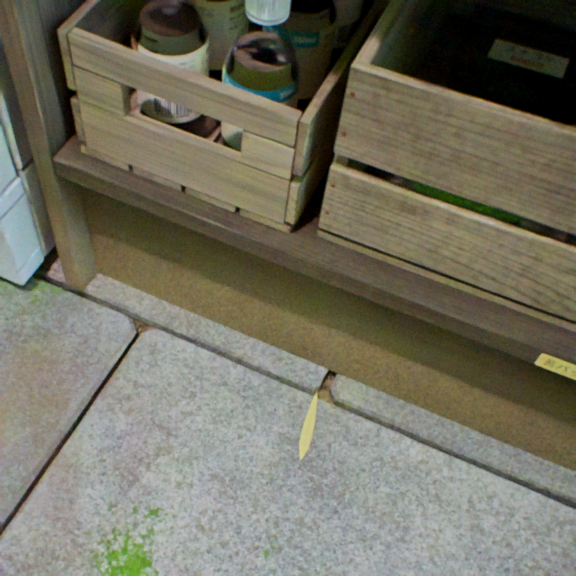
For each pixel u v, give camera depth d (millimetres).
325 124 593
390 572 685
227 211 653
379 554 693
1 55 642
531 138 484
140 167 660
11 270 800
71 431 759
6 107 673
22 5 563
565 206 512
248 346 816
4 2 557
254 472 732
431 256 599
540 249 548
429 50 783
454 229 567
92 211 768
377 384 784
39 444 735
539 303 589
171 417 760
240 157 604
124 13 649
